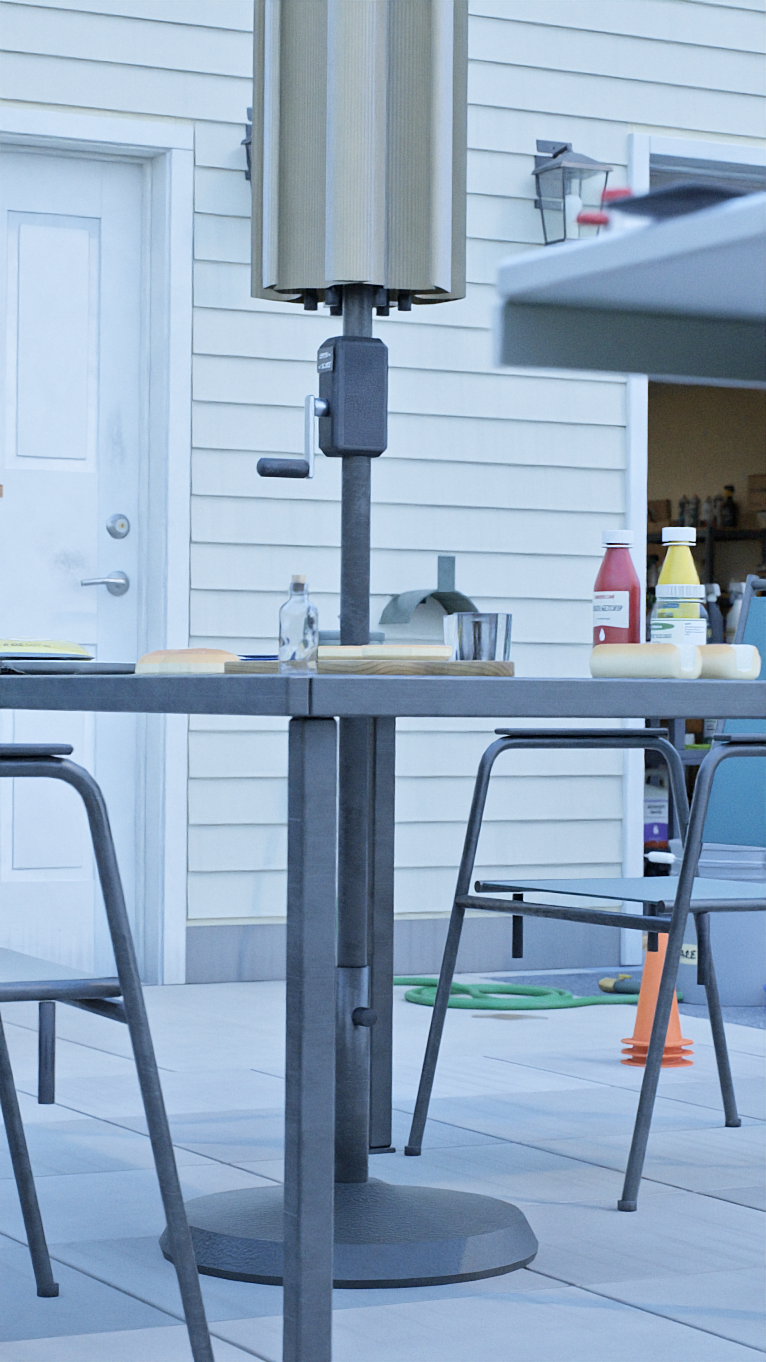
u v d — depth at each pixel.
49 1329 3.224
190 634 7.118
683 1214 3.981
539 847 7.563
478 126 7.476
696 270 1.253
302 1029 2.860
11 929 7.039
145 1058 2.862
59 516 7.093
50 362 7.082
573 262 1.301
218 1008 6.570
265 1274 3.476
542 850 7.566
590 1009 6.622
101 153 7.102
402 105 3.640
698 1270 3.592
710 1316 3.324
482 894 7.485
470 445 7.466
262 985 7.098
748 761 4.649
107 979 2.899
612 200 1.256
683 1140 4.648
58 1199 4.053
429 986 6.899
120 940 2.853
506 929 7.528
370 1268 3.465
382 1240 3.493
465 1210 3.650
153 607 7.129
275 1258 3.483
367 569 3.686
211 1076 5.373
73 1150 4.488
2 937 7.028
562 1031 6.183
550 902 7.575
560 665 7.592
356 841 3.679
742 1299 3.420
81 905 7.122
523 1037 6.068
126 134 7.022
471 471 7.472
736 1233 3.842
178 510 7.088
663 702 3.008
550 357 1.373
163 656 3.453
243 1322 3.271
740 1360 3.103
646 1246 3.747
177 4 7.088
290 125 3.648
